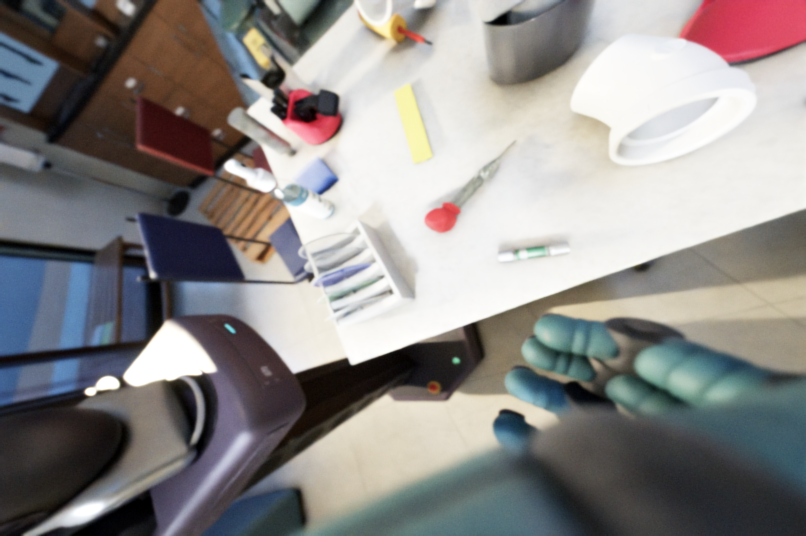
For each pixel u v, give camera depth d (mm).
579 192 196
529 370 85
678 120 170
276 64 353
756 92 167
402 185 273
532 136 222
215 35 1581
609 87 167
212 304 1955
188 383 302
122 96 1706
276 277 1704
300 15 417
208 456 259
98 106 1720
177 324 347
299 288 1584
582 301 922
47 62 1668
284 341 1534
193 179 2385
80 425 214
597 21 221
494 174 229
